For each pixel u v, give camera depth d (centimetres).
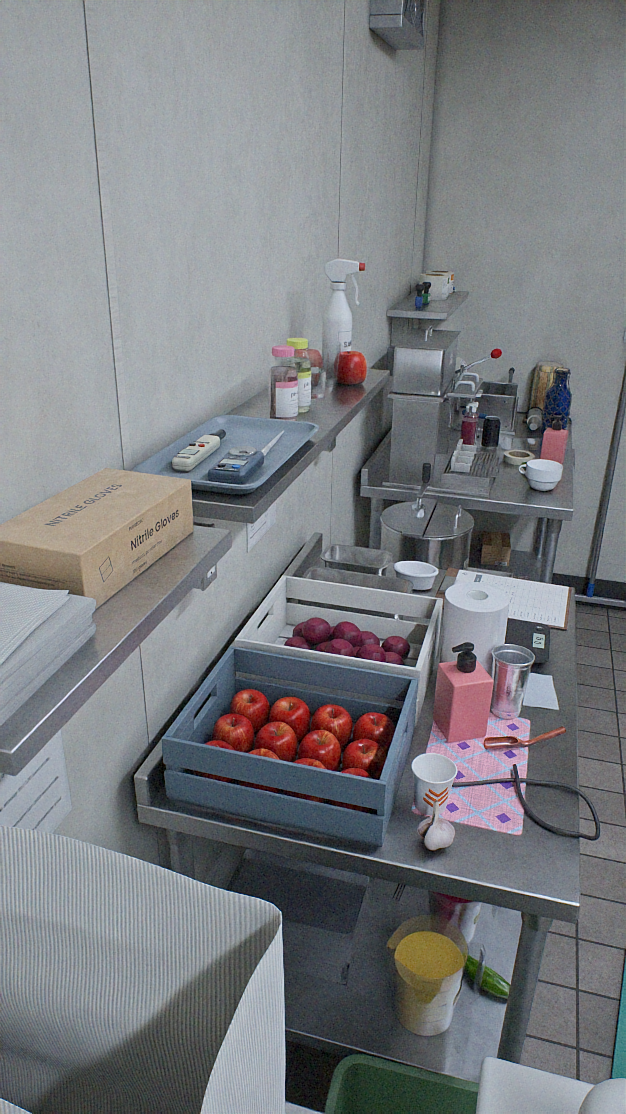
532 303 344.9
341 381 174.4
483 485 265.6
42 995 49.7
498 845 122.1
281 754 133.5
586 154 316.5
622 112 307.3
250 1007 38.7
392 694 142.6
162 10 108.9
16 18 81.3
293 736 135.3
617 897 224.3
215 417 141.6
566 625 183.8
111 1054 51.0
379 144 242.4
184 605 144.8
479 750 142.5
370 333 266.0
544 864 118.7
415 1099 134.9
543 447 288.8
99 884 46.9
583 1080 177.3
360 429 271.0
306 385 151.0
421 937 149.2
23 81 83.7
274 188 160.5
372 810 125.3
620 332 339.9
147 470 117.8
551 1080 43.5
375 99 230.2
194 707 132.7
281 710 141.0
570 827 125.8
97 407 107.0
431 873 117.2
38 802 105.4
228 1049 36.1
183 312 128.3
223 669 144.0
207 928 44.8
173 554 93.7
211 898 43.8
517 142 321.5
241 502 109.4
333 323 176.0
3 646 65.3
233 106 135.9
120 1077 53.2
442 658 158.2
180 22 114.2
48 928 48.7
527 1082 43.4
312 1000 151.5
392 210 273.7
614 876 231.3
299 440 135.5
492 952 161.8
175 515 94.5
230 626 170.4
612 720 300.2
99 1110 57.0
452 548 227.8
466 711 141.9
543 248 334.9
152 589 85.5
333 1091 130.2
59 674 70.4
